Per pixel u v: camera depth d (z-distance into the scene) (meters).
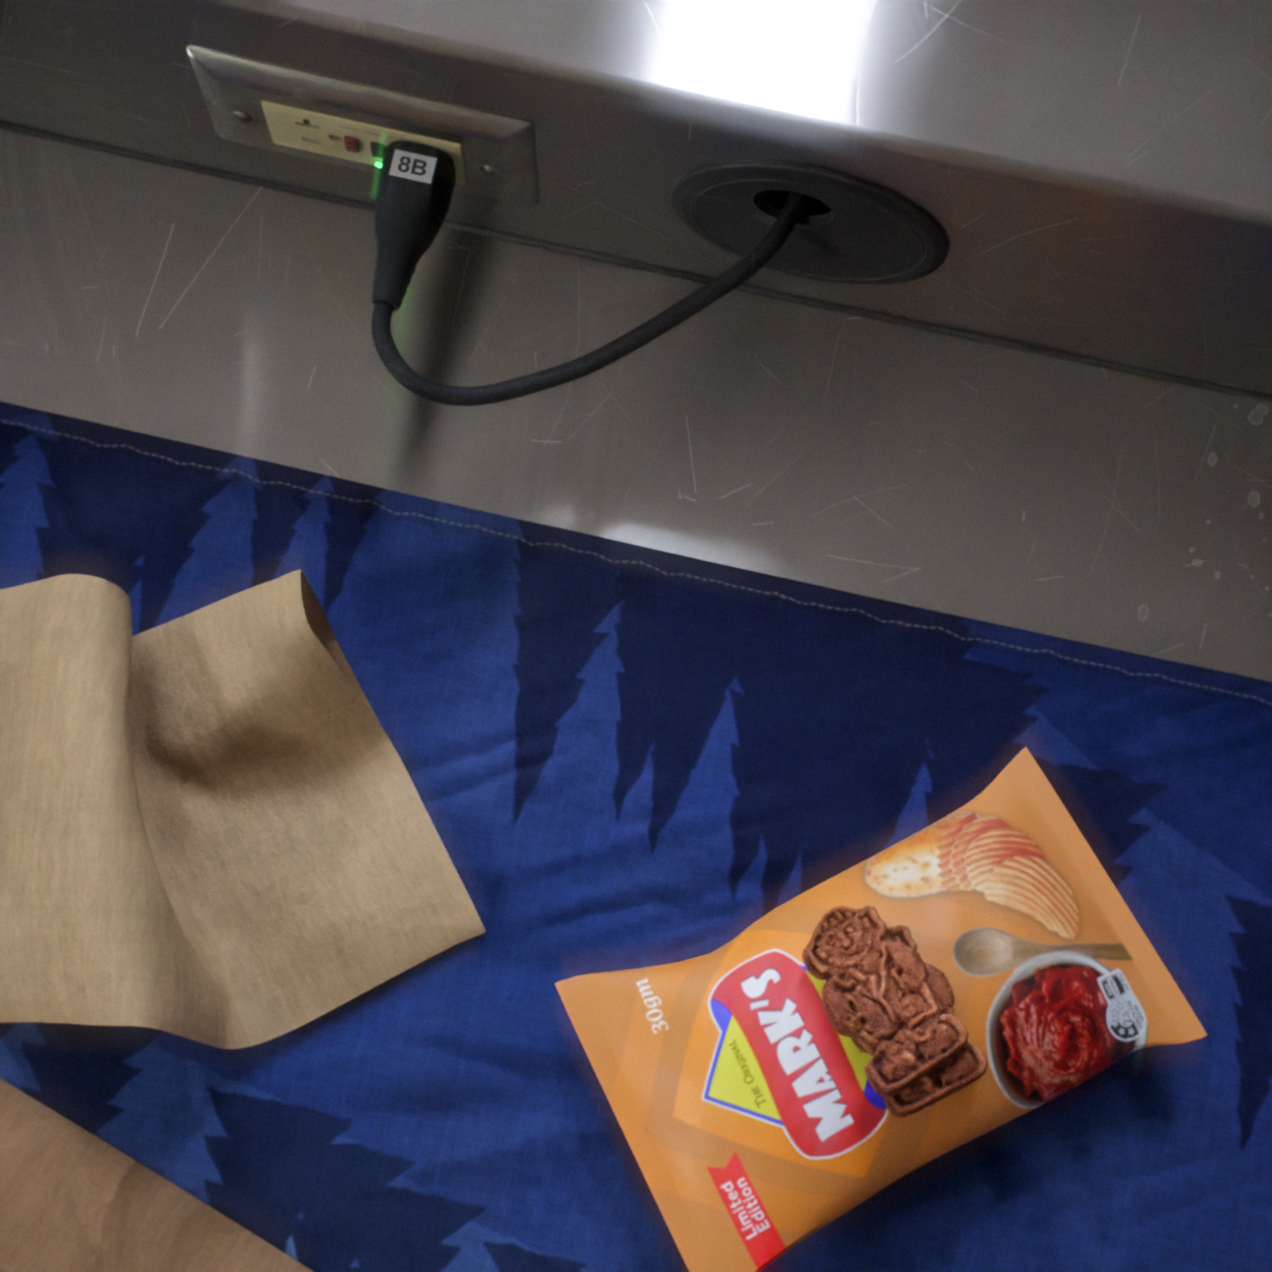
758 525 1.010
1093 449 1.017
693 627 1.001
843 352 1.025
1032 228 0.923
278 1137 0.961
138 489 1.010
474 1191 0.958
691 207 0.959
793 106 0.888
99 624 0.958
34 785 0.949
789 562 1.007
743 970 0.935
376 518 1.009
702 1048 0.928
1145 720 0.995
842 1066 0.918
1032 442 1.018
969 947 0.930
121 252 1.031
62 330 1.024
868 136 0.886
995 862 0.946
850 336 1.026
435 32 0.892
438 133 0.940
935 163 0.890
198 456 1.013
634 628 1.001
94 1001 0.923
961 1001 0.925
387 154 0.951
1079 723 0.995
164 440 1.014
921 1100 0.905
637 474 1.014
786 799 0.988
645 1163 0.931
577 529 1.009
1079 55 0.892
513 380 0.956
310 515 1.009
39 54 0.970
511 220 1.018
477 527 1.008
